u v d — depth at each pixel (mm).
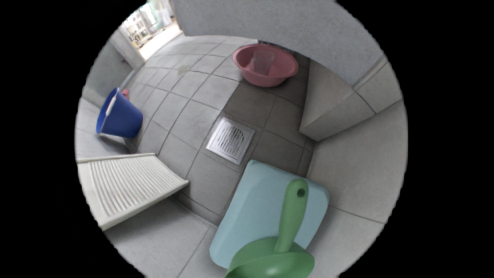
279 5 67
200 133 423
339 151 235
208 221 327
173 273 60
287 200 94
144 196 177
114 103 219
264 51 467
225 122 424
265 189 168
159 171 313
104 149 205
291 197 92
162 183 268
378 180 73
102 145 204
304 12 61
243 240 141
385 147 75
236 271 94
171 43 752
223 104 456
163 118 450
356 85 111
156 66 610
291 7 63
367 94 101
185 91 489
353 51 66
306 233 136
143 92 524
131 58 470
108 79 339
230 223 155
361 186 112
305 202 89
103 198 67
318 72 351
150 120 453
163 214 227
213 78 504
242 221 153
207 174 379
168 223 205
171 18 1504
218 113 445
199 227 270
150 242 101
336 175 210
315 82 369
